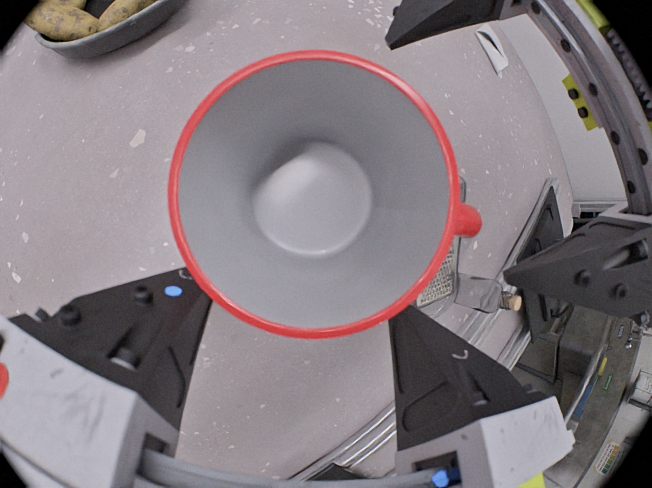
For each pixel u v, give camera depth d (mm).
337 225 152
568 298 58
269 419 236
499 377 58
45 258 151
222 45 188
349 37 227
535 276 67
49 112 133
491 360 66
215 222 86
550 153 398
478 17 59
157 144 183
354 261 120
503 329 356
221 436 220
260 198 148
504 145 323
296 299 87
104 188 170
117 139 169
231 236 98
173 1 131
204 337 210
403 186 95
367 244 127
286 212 150
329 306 81
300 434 249
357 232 152
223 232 91
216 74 191
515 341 360
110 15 102
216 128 67
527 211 356
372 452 250
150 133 179
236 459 227
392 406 277
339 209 150
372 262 103
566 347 810
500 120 319
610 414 533
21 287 138
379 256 102
